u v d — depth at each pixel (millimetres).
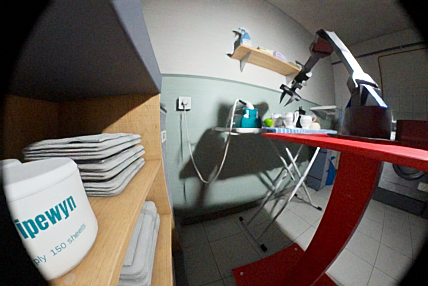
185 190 854
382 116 126
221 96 862
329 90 1574
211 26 733
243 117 469
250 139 1014
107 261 52
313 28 1127
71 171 60
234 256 599
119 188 166
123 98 326
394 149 71
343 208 201
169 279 178
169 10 580
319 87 1409
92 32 62
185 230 818
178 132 782
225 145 931
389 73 699
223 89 860
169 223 390
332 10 694
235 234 799
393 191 563
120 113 330
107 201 137
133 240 192
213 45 772
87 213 68
